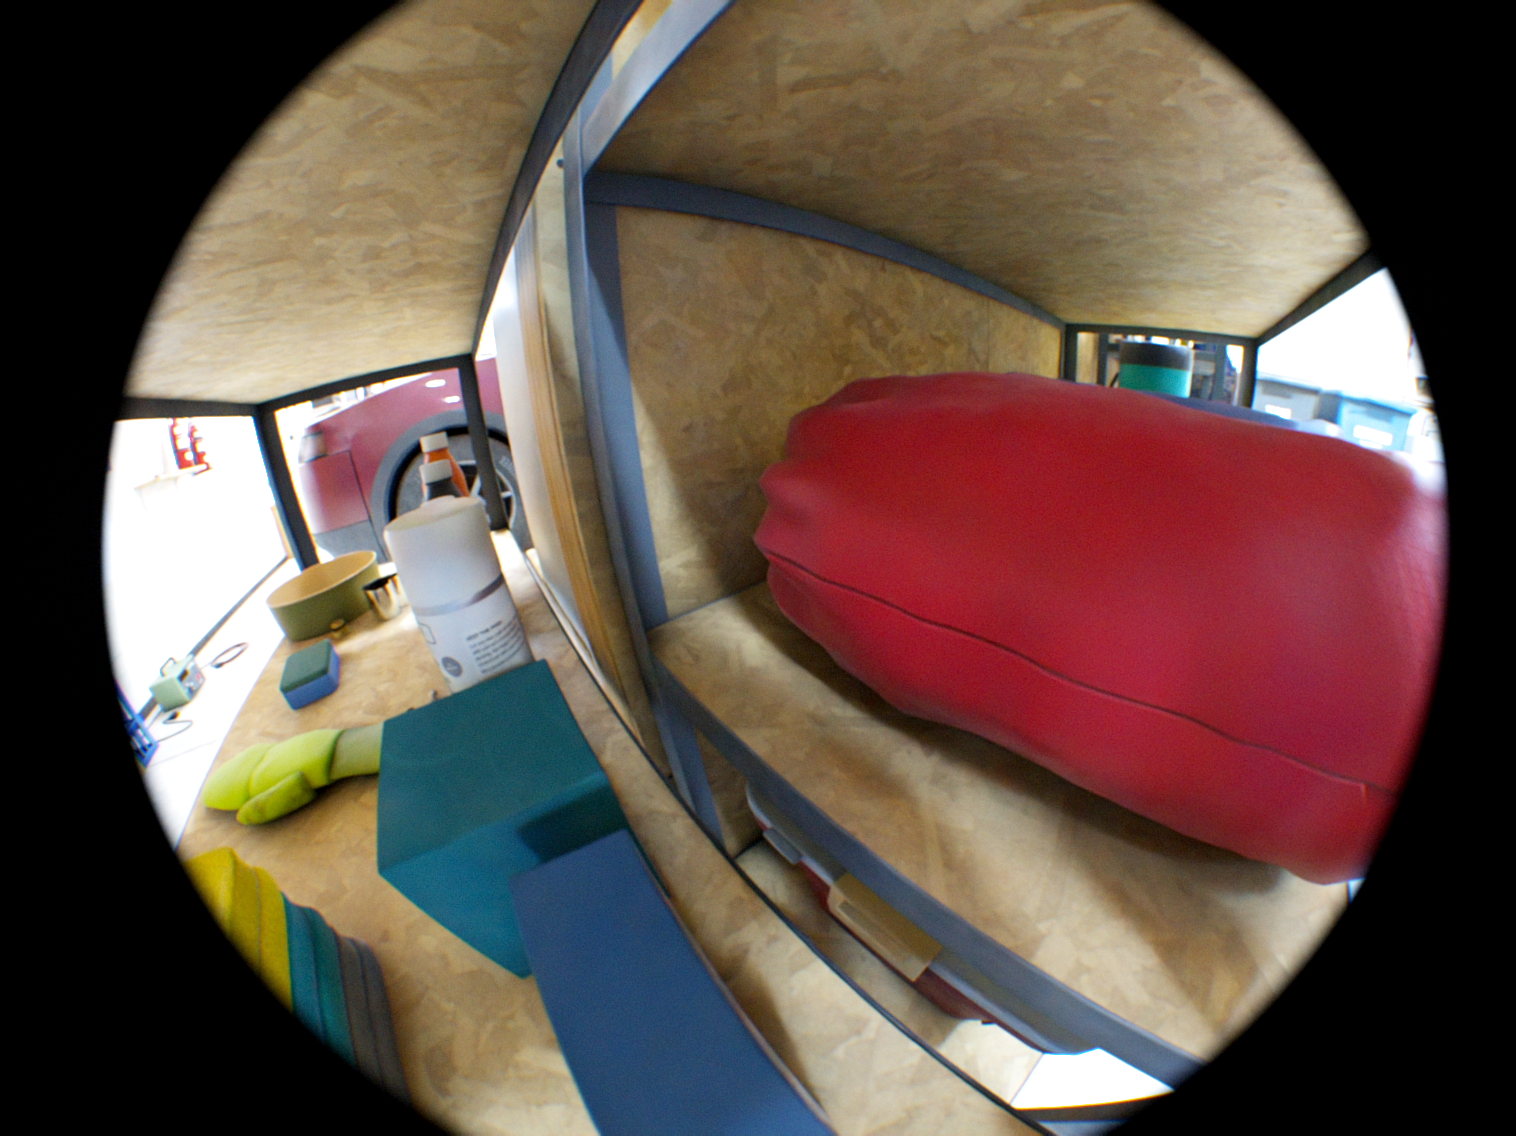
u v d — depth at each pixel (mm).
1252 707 83
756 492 404
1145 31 63
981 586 155
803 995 137
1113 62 88
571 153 189
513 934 125
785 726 248
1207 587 96
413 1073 71
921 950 203
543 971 66
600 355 269
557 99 102
